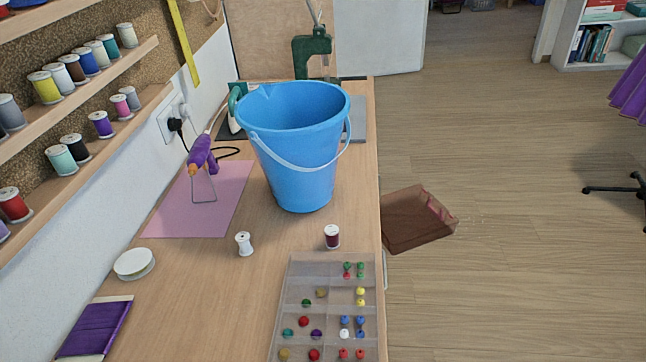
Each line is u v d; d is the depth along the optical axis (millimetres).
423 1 3404
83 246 759
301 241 850
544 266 1856
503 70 3652
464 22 4869
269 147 783
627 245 1932
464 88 3413
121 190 870
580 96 3148
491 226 2077
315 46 1376
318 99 928
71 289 731
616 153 2522
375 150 1118
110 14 822
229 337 682
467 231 2058
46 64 661
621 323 1621
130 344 687
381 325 680
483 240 2002
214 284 774
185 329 700
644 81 1771
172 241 877
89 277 775
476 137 2776
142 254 826
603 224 2048
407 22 3485
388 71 3720
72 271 733
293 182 843
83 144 680
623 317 1641
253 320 704
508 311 1681
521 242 1979
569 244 1954
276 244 848
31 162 629
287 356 639
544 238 1992
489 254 1928
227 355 656
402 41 3575
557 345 1558
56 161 639
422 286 1801
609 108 2969
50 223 685
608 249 1918
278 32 1528
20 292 631
